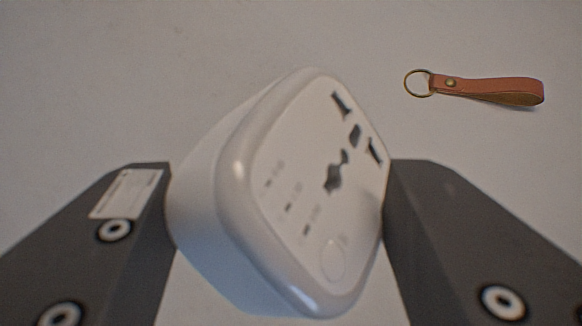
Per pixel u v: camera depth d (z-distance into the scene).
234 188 0.077
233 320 0.311
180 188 0.091
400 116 0.379
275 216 0.081
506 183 0.348
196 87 0.401
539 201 0.340
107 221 0.081
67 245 0.075
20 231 0.346
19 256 0.073
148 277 0.084
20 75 0.415
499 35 0.414
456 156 0.360
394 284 0.317
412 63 0.403
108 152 0.375
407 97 0.387
